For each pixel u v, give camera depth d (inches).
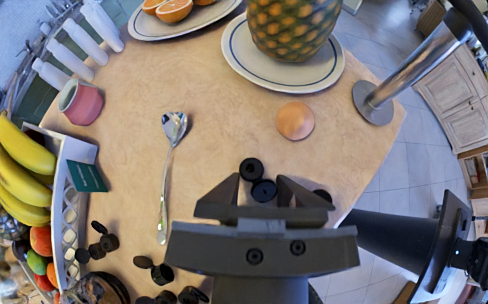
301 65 8.79
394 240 10.78
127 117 9.18
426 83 37.39
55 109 10.37
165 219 7.62
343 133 8.11
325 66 8.65
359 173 7.62
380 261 34.35
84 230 7.76
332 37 8.76
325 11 4.66
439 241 5.08
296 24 5.43
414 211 36.15
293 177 7.85
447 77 26.06
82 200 7.79
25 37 14.64
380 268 33.74
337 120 8.28
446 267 3.97
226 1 10.57
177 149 8.51
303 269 2.43
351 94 8.55
